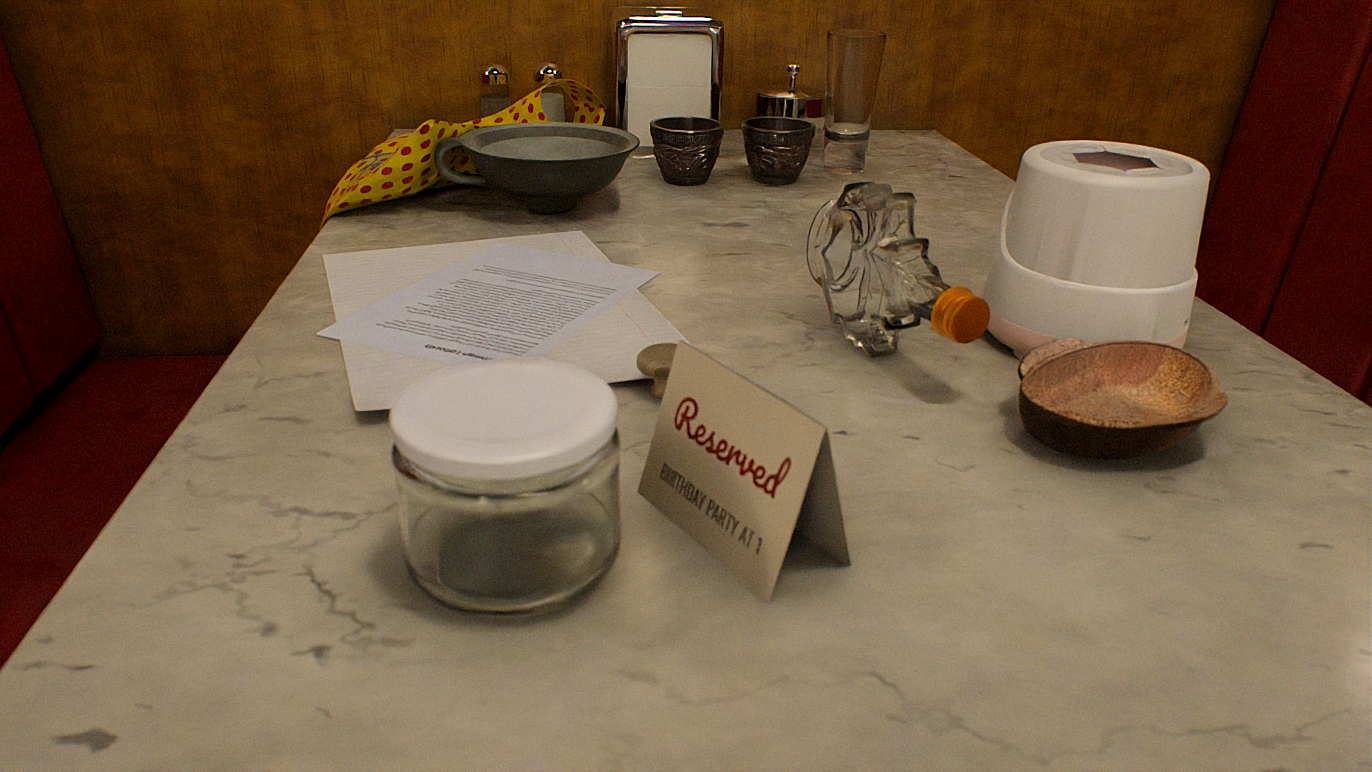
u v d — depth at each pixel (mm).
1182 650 385
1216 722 352
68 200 1193
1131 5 1229
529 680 362
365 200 863
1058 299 594
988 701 358
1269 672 375
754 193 971
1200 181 571
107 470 1017
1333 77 1137
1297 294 1180
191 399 1162
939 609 404
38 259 1125
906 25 1210
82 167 1178
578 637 383
